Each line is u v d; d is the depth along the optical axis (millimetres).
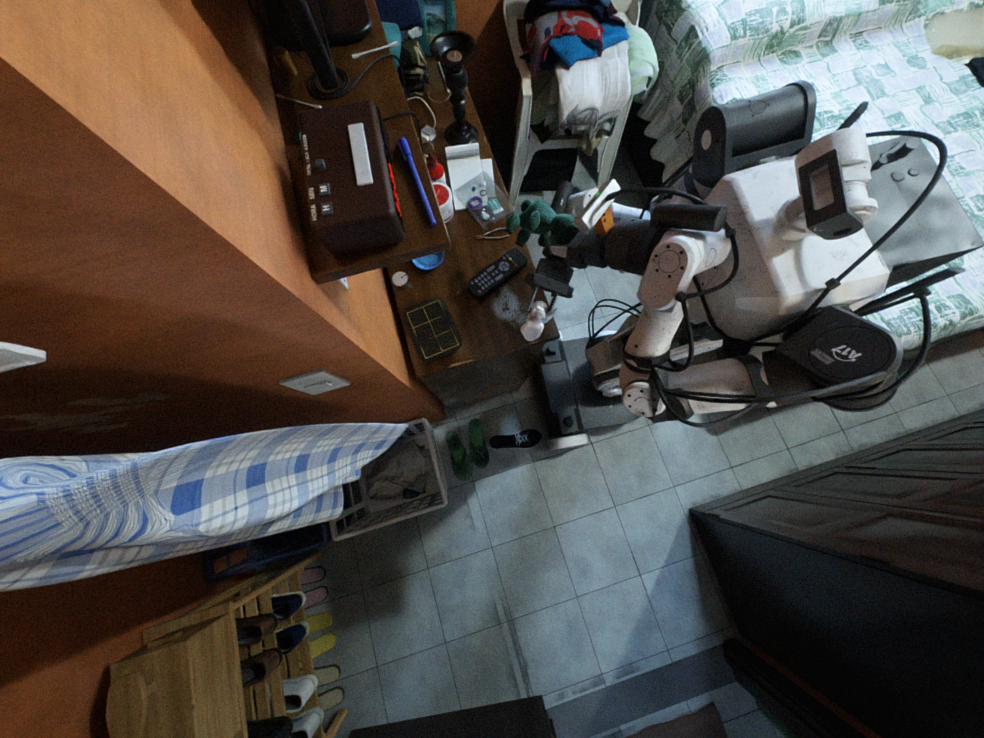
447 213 1020
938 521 947
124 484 254
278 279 350
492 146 1902
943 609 747
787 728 1246
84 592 940
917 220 477
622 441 1756
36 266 251
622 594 1588
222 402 620
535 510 1677
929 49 1474
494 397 1813
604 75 1460
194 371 477
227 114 345
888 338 430
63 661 859
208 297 340
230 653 1014
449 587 1597
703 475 1715
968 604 701
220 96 341
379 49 530
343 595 1590
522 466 1728
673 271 490
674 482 1707
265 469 412
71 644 883
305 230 455
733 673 1510
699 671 1513
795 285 490
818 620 1091
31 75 161
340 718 1424
